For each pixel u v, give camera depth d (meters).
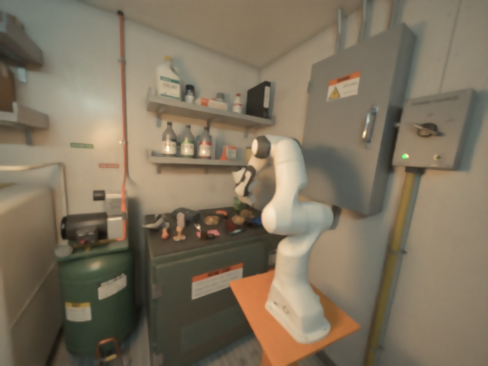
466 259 0.632
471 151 0.618
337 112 0.879
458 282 0.649
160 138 1.309
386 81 0.708
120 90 1.147
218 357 1.123
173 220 1.248
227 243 1.002
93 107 1.095
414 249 0.749
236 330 1.119
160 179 1.357
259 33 1.146
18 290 0.720
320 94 0.957
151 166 1.311
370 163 0.761
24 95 0.949
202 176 1.520
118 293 0.962
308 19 1.004
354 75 0.809
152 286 0.809
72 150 1.080
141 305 1.445
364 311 0.919
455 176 0.650
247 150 1.464
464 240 0.635
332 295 1.067
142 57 1.175
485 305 0.599
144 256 1.393
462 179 0.636
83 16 1.009
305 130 1.045
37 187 0.937
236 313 1.091
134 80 1.174
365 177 0.778
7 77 0.867
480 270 0.607
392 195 0.810
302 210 0.575
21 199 0.765
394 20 0.752
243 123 1.479
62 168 1.037
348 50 0.829
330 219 0.602
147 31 1.165
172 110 1.183
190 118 1.391
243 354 1.150
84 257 0.890
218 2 0.933
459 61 0.637
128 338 1.197
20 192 0.818
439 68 0.679
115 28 1.085
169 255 0.846
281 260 0.617
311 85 1.002
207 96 1.428
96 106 1.101
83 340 0.904
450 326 0.667
